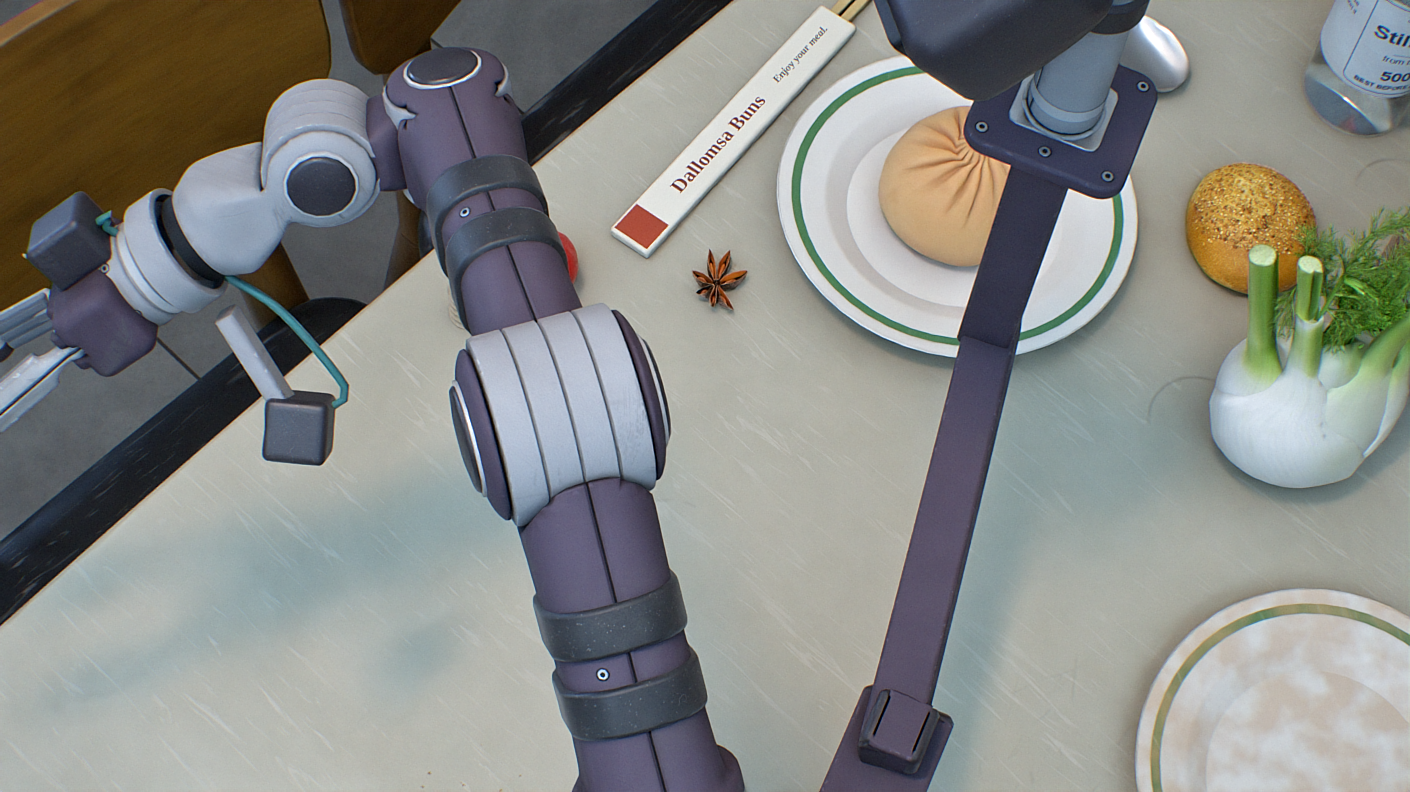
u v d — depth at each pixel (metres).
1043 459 1.102
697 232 1.150
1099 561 1.078
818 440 1.099
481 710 1.023
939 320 1.119
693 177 1.157
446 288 1.126
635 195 1.158
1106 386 1.123
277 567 1.049
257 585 1.044
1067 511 1.089
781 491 1.085
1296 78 1.224
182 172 1.266
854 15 1.216
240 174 0.764
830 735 1.028
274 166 0.749
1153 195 1.180
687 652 0.679
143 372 1.923
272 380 0.804
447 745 1.014
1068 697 1.044
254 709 1.016
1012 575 1.072
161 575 1.043
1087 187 0.811
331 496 1.068
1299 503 1.099
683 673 0.672
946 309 1.129
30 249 0.766
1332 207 1.185
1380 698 1.048
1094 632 1.060
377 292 1.974
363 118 0.761
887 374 1.118
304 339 0.801
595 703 0.666
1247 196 1.139
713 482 1.085
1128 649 1.057
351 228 2.003
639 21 1.574
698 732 0.677
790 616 1.055
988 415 0.945
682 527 1.073
